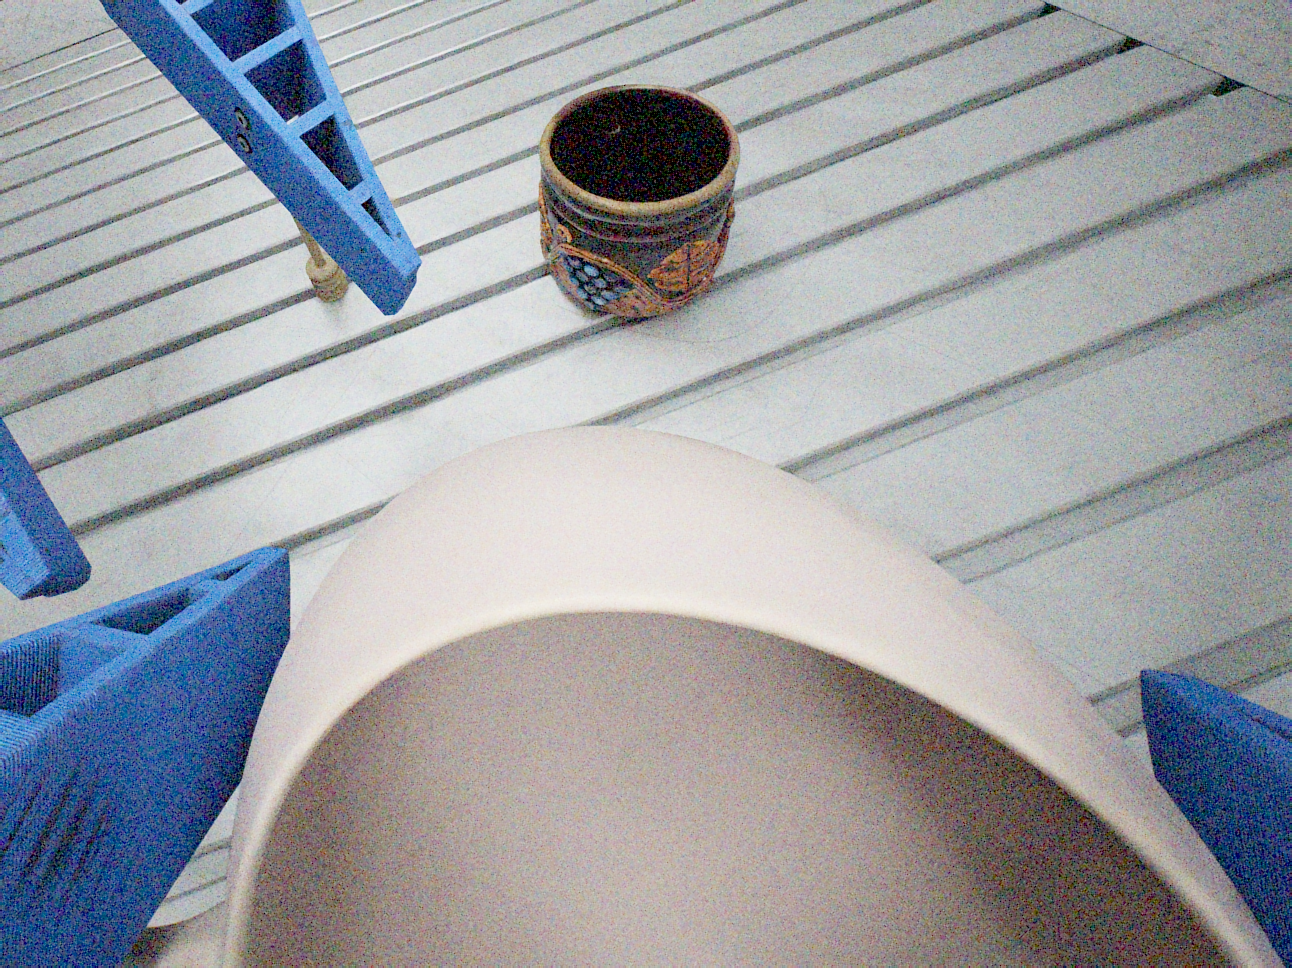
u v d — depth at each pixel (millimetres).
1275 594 217
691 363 319
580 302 357
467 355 352
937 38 423
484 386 337
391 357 363
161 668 65
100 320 450
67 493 356
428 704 105
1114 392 267
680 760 99
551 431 84
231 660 78
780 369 306
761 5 489
